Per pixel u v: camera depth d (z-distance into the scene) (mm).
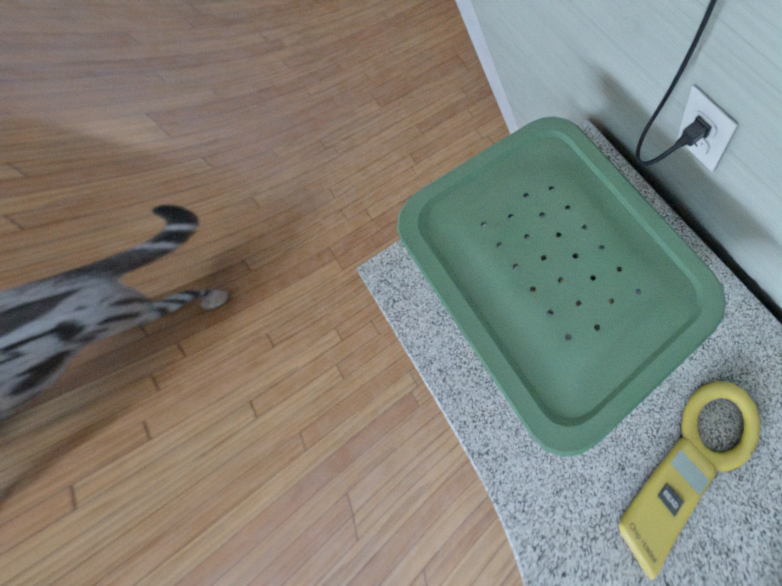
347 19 2000
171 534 1268
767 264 599
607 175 537
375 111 1796
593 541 517
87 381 1395
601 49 605
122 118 1719
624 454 554
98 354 1418
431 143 1744
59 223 1565
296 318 1440
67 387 1393
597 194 530
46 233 1553
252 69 1847
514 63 1021
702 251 676
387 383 1367
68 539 1285
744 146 469
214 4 1965
